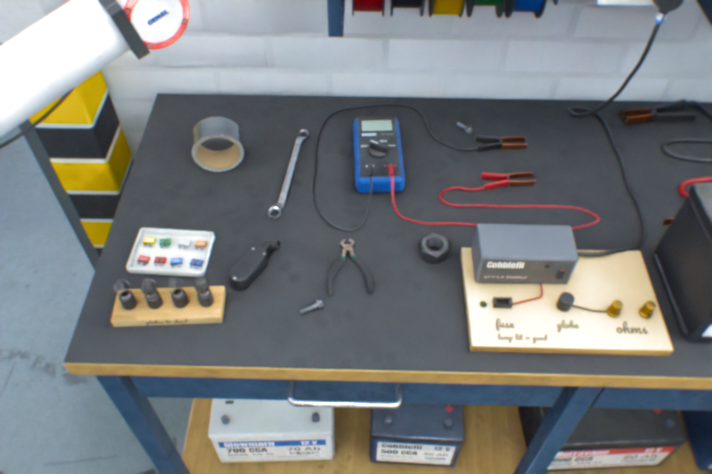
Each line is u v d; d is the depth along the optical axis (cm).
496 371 94.9
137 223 113.5
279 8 123.4
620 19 123.4
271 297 103.4
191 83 137.8
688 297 97.1
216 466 156.6
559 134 128.6
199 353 96.9
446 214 114.9
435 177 120.8
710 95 136.7
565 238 99.9
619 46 128.0
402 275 106.2
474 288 102.3
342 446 159.7
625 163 123.2
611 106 134.2
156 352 97.0
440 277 105.9
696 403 109.0
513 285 102.7
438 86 136.9
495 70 133.3
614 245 110.3
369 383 106.3
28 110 70.0
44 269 218.5
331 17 102.2
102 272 106.6
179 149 125.8
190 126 130.2
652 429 144.5
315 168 121.9
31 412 185.5
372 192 118.3
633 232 112.1
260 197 117.5
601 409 147.5
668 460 157.5
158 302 99.0
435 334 99.0
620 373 94.7
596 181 120.1
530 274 100.6
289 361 96.0
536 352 96.7
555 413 116.0
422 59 131.6
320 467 156.4
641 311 98.9
